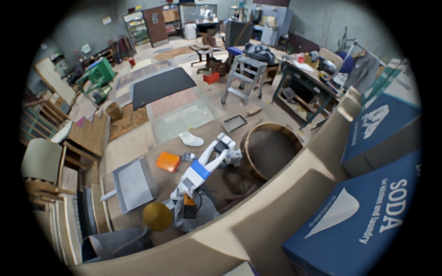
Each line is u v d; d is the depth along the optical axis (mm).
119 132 1586
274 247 55
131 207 391
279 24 3337
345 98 166
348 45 1850
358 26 1222
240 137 616
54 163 453
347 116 132
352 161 73
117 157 1297
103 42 2641
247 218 68
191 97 1993
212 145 310
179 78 2378
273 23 3281
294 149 563
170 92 2071
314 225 51
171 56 3292
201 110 1811
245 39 3410
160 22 3490
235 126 639
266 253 53
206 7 4648
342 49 2107
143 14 2816
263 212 70
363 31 1179
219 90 2116
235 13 3918
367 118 79
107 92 2042
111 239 178
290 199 74
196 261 50
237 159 491
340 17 1549
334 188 74
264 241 58
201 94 2041
